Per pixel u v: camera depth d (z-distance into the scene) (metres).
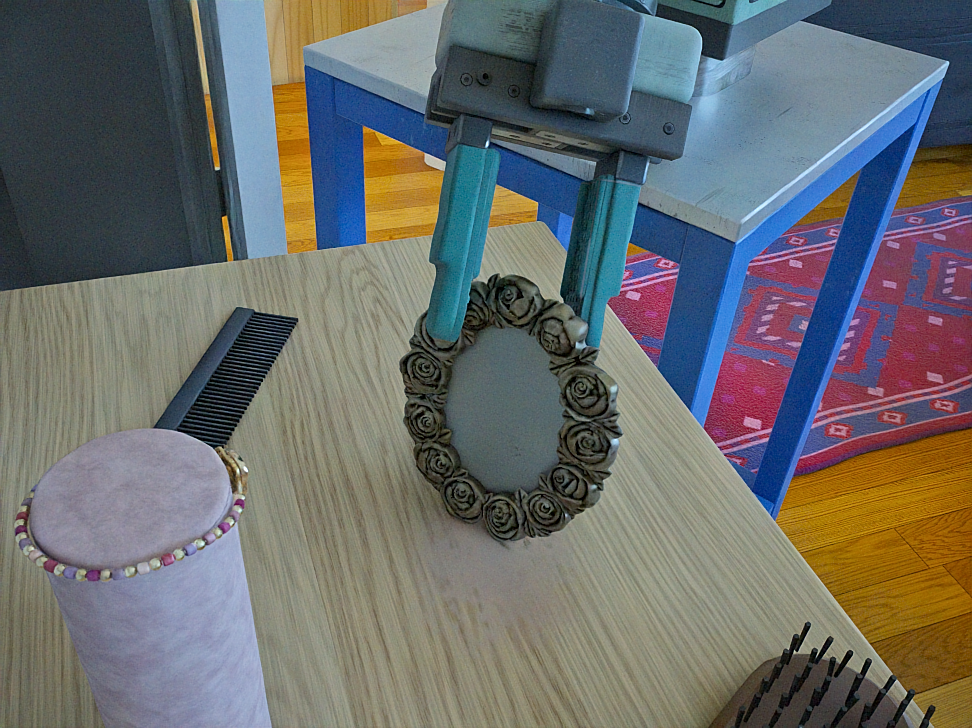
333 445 0.442
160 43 1.355
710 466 0.446
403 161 2.322
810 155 0.668
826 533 1.420
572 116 0.337
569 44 0.312
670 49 0.341
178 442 0.249
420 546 0.396
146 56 1.359
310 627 0.361
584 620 0.371
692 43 0.342
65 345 0.489
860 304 1.919
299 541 0.395
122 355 0.485
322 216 0.873
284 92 2.615
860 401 1.667
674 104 0.344
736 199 0.608
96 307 0.517
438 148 0.732
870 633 1.279
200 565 0.232
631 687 0.349
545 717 0.337
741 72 0.771
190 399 0.456
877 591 1.337
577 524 0.411
